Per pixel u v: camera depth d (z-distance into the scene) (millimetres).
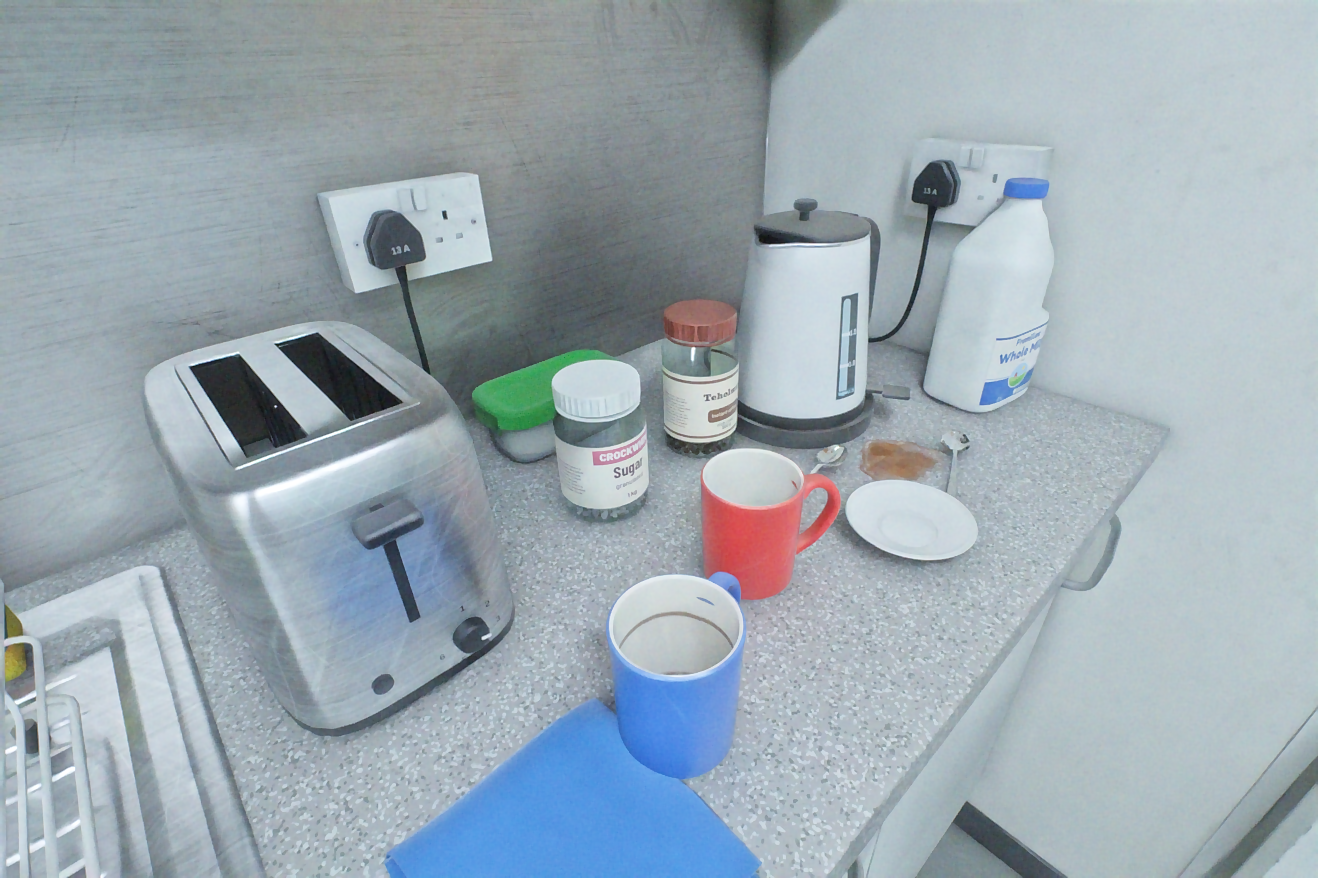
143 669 456
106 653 478
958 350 719
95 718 431
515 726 412
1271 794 770
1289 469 645
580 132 734
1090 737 928
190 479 330
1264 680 732
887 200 854
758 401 689
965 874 1132
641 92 770
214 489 321
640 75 760
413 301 674
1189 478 713
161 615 499
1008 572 519
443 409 387
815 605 494
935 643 460
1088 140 667
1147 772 882
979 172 725
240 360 470
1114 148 654
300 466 336
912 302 830
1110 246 687
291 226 573
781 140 941
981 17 697
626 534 573
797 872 335
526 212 725
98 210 483
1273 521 671
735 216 964
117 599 517
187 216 520
